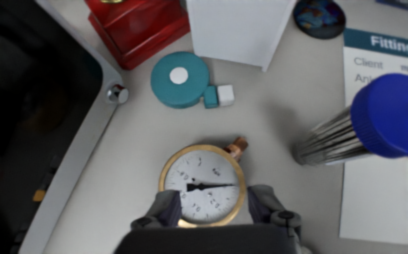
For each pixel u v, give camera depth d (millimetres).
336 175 187
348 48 209
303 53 215
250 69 218
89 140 207
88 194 210
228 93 199
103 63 187
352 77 203
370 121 86
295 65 214
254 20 153
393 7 215
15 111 131
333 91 204
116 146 217
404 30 208
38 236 189
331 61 210
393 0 208
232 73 219
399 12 213
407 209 171
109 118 221
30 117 142
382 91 87
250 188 125
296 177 191
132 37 205
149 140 214
